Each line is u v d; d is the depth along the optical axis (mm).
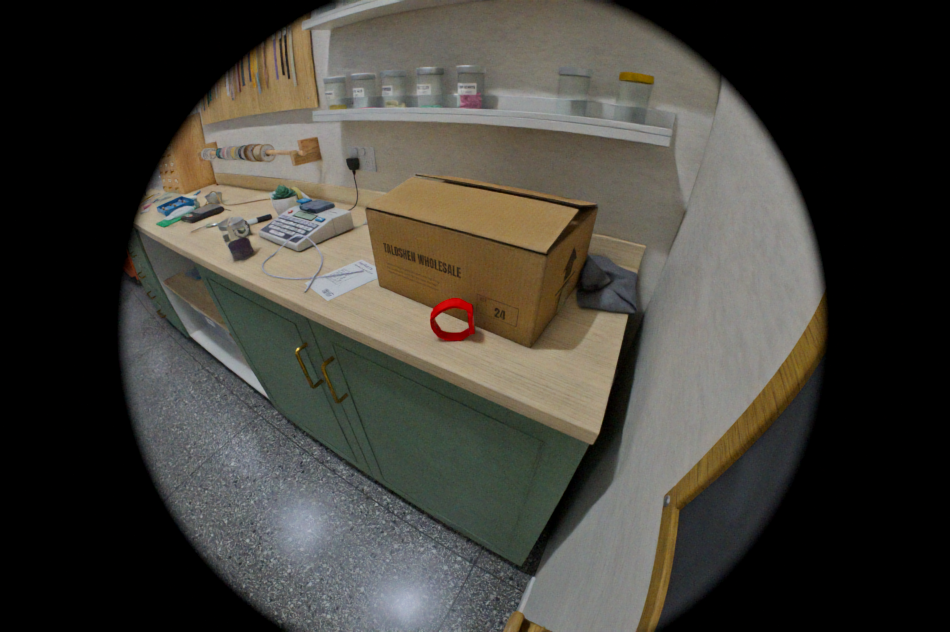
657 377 417
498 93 668
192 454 1220
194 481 1124
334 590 892
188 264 1579
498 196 513
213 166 1428
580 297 606
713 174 424
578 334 531
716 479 141
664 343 446
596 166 660
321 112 803
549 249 412
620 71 534
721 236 314
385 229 538
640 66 512
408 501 1144
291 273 684
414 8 609
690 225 515
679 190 603
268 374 1065
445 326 542
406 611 861
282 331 760
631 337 849
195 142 1297
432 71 632
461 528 937
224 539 966
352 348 614
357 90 737
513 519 705
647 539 229
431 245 498
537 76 611
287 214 868
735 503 115
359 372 660
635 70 521
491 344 507
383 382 630
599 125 529
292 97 913
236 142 1225
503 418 493
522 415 464
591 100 590
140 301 2181
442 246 486
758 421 116
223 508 1058
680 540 149
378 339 513
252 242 828
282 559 948
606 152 634
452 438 618
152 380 1535
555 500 560
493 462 591
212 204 1082
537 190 755
